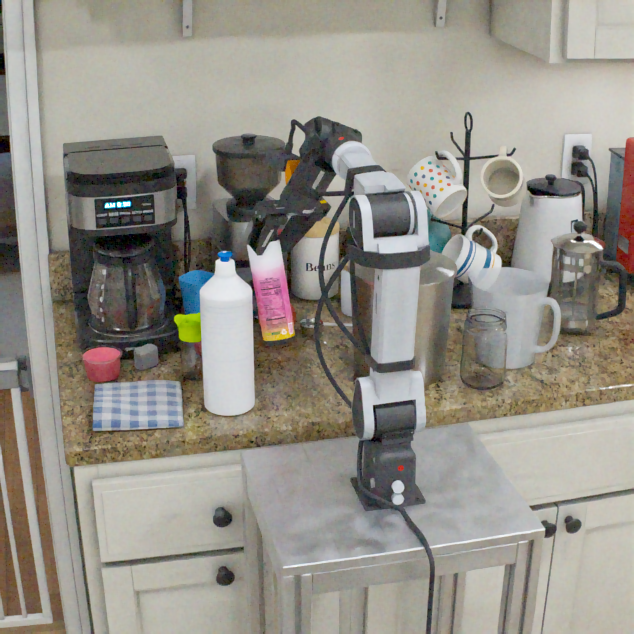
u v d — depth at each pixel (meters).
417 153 2.448
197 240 2.395
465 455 1.785
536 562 1.614
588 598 2.174
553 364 2.093
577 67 2.457
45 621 2.737
